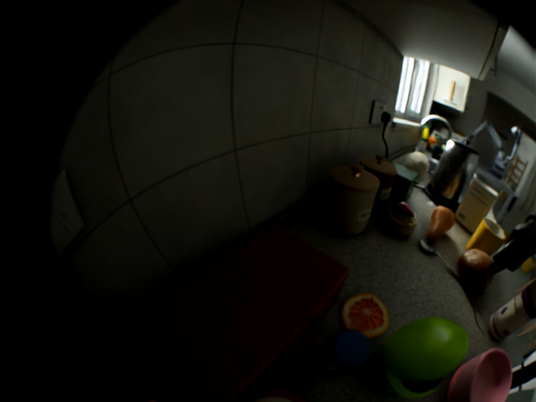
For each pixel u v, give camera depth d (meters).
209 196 0.200
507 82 0.691
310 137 0.298
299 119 0.254
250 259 0.203
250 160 0.227
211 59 0.095
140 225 0.127
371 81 0.333
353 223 0.336
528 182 1.231
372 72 0.313
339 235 0.359
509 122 1.569
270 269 0.196
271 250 0.217
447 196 0.482
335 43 0.188
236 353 0.121
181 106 0.108
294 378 0.156
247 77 0.145
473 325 0.211
